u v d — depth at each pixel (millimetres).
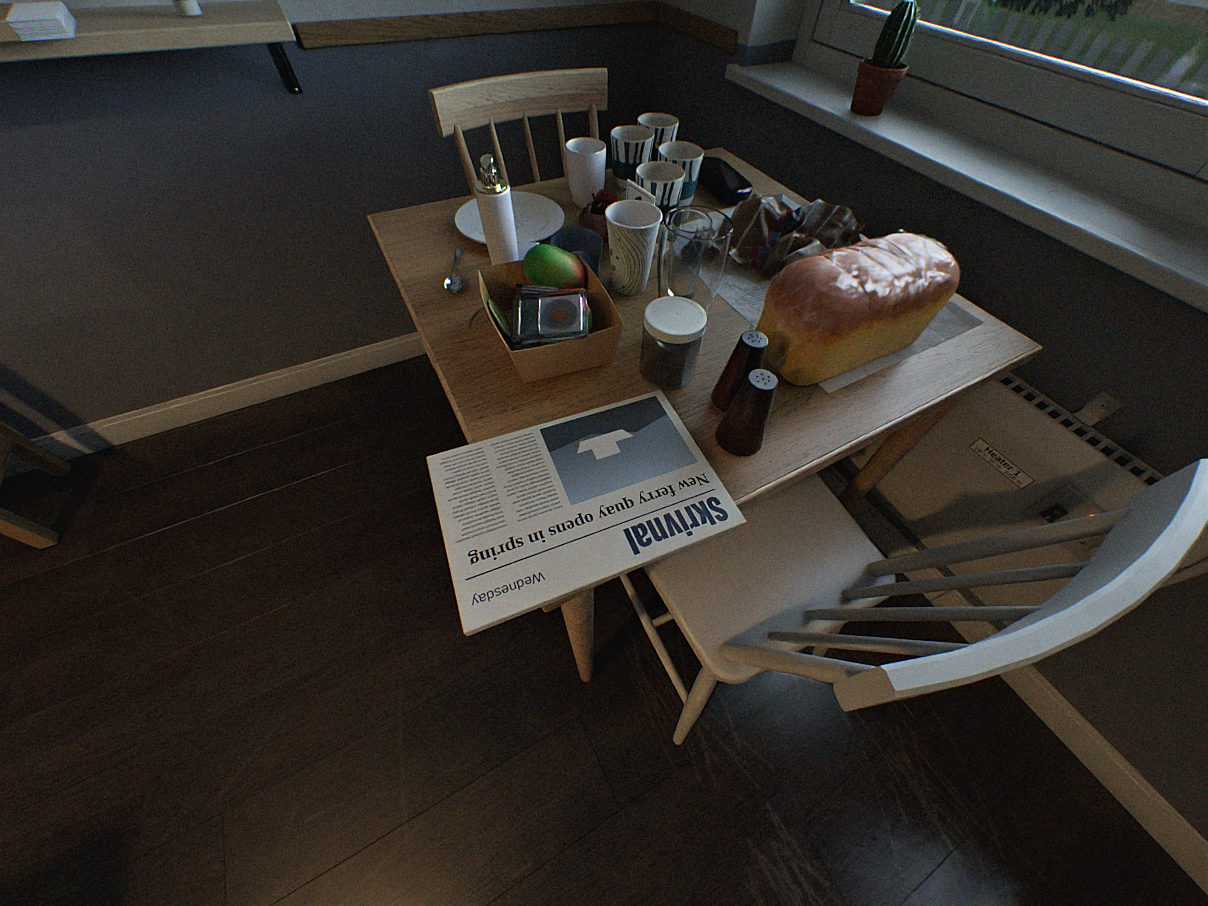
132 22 762
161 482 1295
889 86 855
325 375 1528
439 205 817
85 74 859
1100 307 686
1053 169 776
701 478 471
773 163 1102
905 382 588
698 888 834
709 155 1001
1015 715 1026
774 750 967
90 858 825
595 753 952
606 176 916
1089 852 887
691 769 941
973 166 770
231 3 868
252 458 1356
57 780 889
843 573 730
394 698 996
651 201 659
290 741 942
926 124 885
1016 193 711
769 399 445
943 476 917
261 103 1000
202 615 1084
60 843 835
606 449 489
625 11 1197
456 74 1128
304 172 1122
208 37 777
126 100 905
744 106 1113
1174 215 683
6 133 864
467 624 375
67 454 1315
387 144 1163
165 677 1003
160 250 1097
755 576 721
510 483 458
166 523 1221
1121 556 361
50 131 887
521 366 526
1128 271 625
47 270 1027
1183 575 645
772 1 999
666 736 975
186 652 1035
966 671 276
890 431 559
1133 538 377
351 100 1068
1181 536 339
